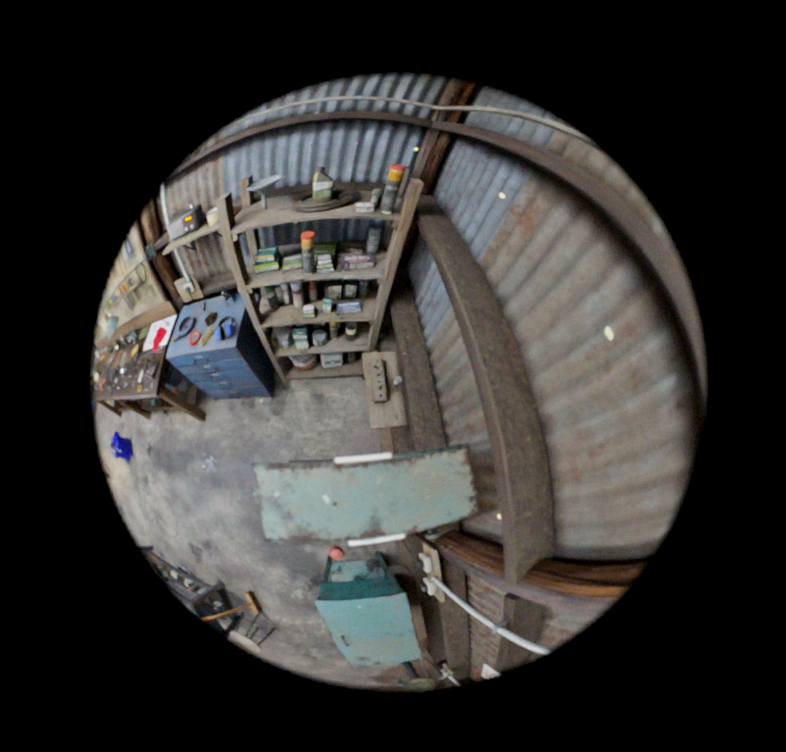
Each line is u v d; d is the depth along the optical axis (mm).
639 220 70
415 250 1276
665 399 157
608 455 289
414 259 1333
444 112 373
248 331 1302
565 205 287
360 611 705
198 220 512
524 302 540
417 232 1212
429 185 845
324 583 919
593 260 282
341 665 685
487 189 525
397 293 1349
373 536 403
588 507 320
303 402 1982
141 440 1180
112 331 343
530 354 534
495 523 684
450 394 1010
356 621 662
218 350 1070
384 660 485
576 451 391
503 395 502
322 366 2017
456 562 645
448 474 491
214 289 1106
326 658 729
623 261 201
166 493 1131
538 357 517
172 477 1253
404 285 1391
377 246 1052
